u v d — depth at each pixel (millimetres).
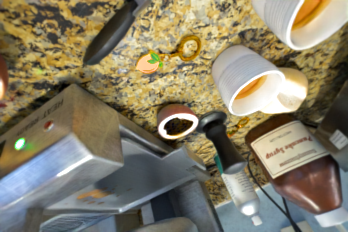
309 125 439
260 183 492
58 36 135
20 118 183
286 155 335
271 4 132
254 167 516
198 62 198
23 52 136
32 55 140
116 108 215
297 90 243
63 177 139
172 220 235
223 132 277
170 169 334
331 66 293
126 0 131
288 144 342
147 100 221
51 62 149
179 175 380
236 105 208
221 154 259
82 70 163
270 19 139
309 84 319
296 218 449
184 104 251
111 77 179
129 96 206
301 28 153
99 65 164
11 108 171
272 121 374
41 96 171
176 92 226
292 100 259
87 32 139
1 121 179
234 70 172
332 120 327
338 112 300
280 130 359
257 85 208
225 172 250
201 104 264
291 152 333
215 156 444
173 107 220
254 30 188
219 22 168
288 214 408
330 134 358
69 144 125
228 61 182
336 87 364
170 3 142
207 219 407
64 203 303
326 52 258
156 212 414
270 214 476
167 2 140
